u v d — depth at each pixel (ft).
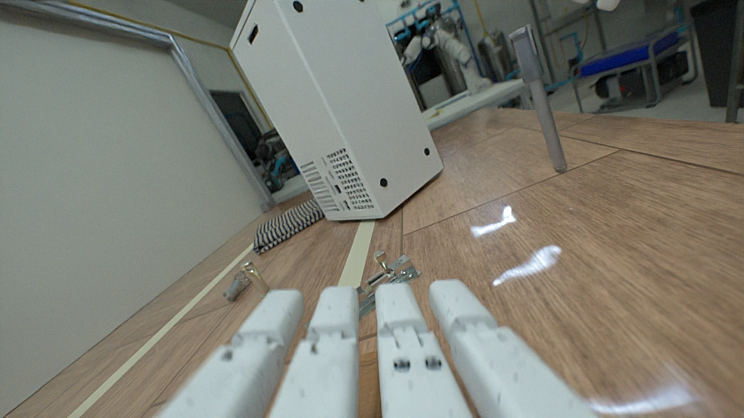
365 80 1.209
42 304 1.416
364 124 1.189
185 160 2.603
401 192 1.290
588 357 0.392
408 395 0.168
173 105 2.733
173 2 9.812
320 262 1.149
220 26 12.355
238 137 10.632
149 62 2.669
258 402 0.193
